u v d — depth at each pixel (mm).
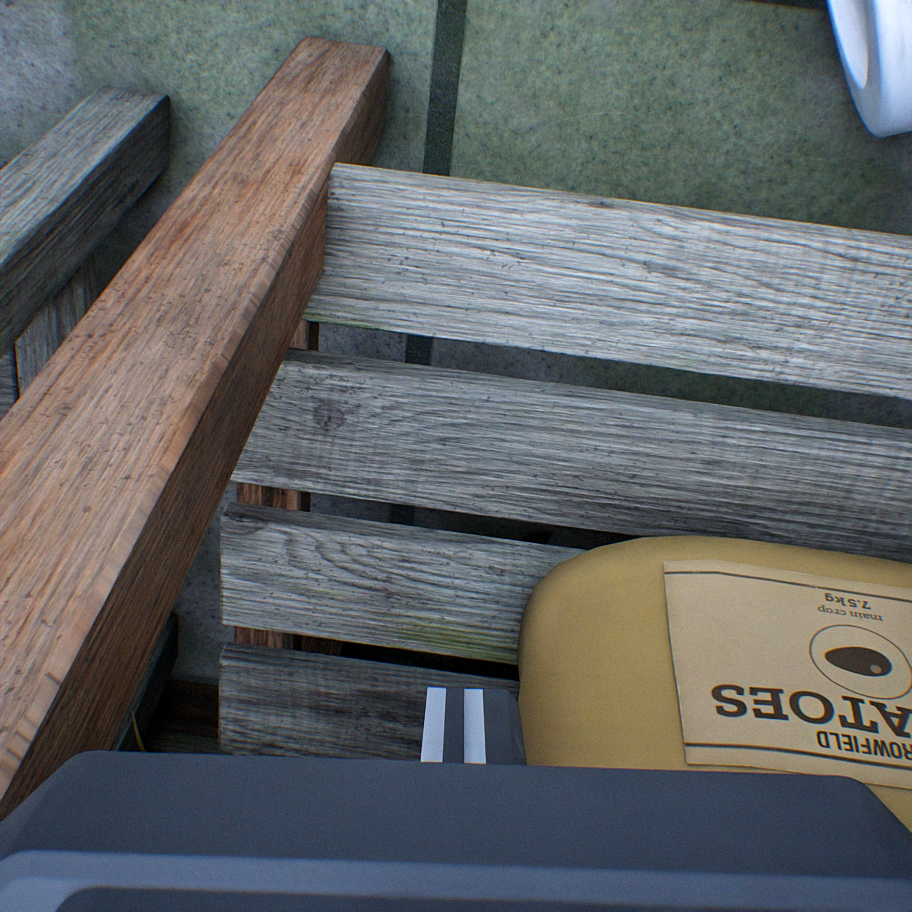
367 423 722
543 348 688
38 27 865
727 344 676
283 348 582
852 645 648
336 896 125
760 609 663
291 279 579
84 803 136
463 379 710
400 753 853
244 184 610
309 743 856
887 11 622
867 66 679
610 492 731
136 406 428
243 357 493
